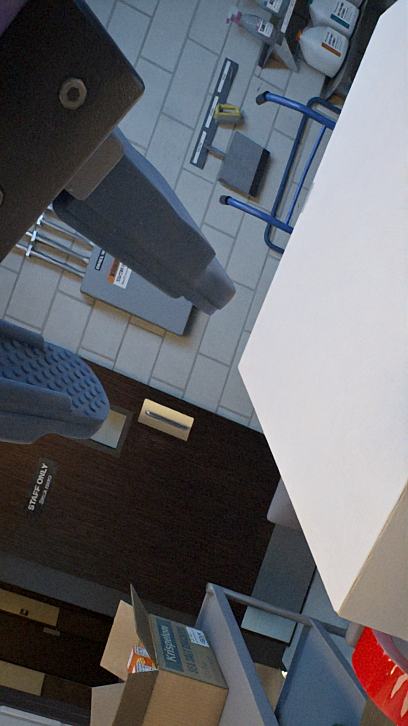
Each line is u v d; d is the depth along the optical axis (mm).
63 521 2400
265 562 2595
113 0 2492
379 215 329
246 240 2652
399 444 225
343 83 2612
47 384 142
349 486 255
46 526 2387
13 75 58
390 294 279
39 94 62
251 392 484
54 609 7552
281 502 1679
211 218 2614
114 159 85
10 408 125
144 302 2449
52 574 2454
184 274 123
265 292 2678
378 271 303
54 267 2468
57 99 63
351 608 229
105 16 2486
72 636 7035
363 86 455
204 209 2605
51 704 1518
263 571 2595
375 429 249
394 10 441
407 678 494
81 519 2415
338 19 2531
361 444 257
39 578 2442
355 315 314
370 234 333
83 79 63
